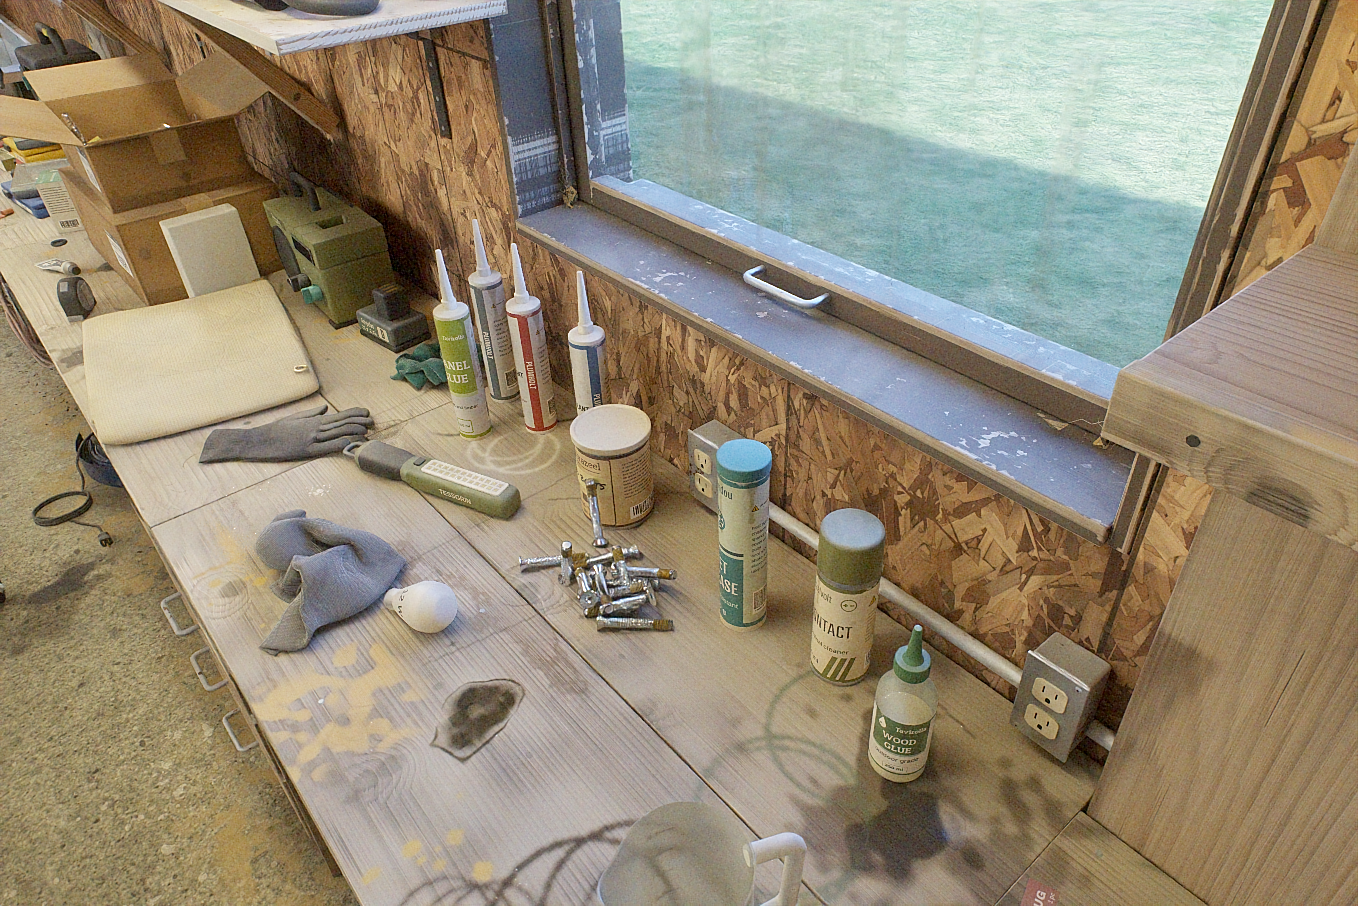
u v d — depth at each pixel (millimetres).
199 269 1752
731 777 902
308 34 1035
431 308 1746
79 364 1618
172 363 1509
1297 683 643
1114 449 858
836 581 899
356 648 1057
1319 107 548
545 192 1386
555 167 1378
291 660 1047
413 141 1570
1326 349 430
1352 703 619
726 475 925
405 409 1463
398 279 1855
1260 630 648
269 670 1036
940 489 921
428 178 1585
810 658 1010
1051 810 863
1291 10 536
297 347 1535
